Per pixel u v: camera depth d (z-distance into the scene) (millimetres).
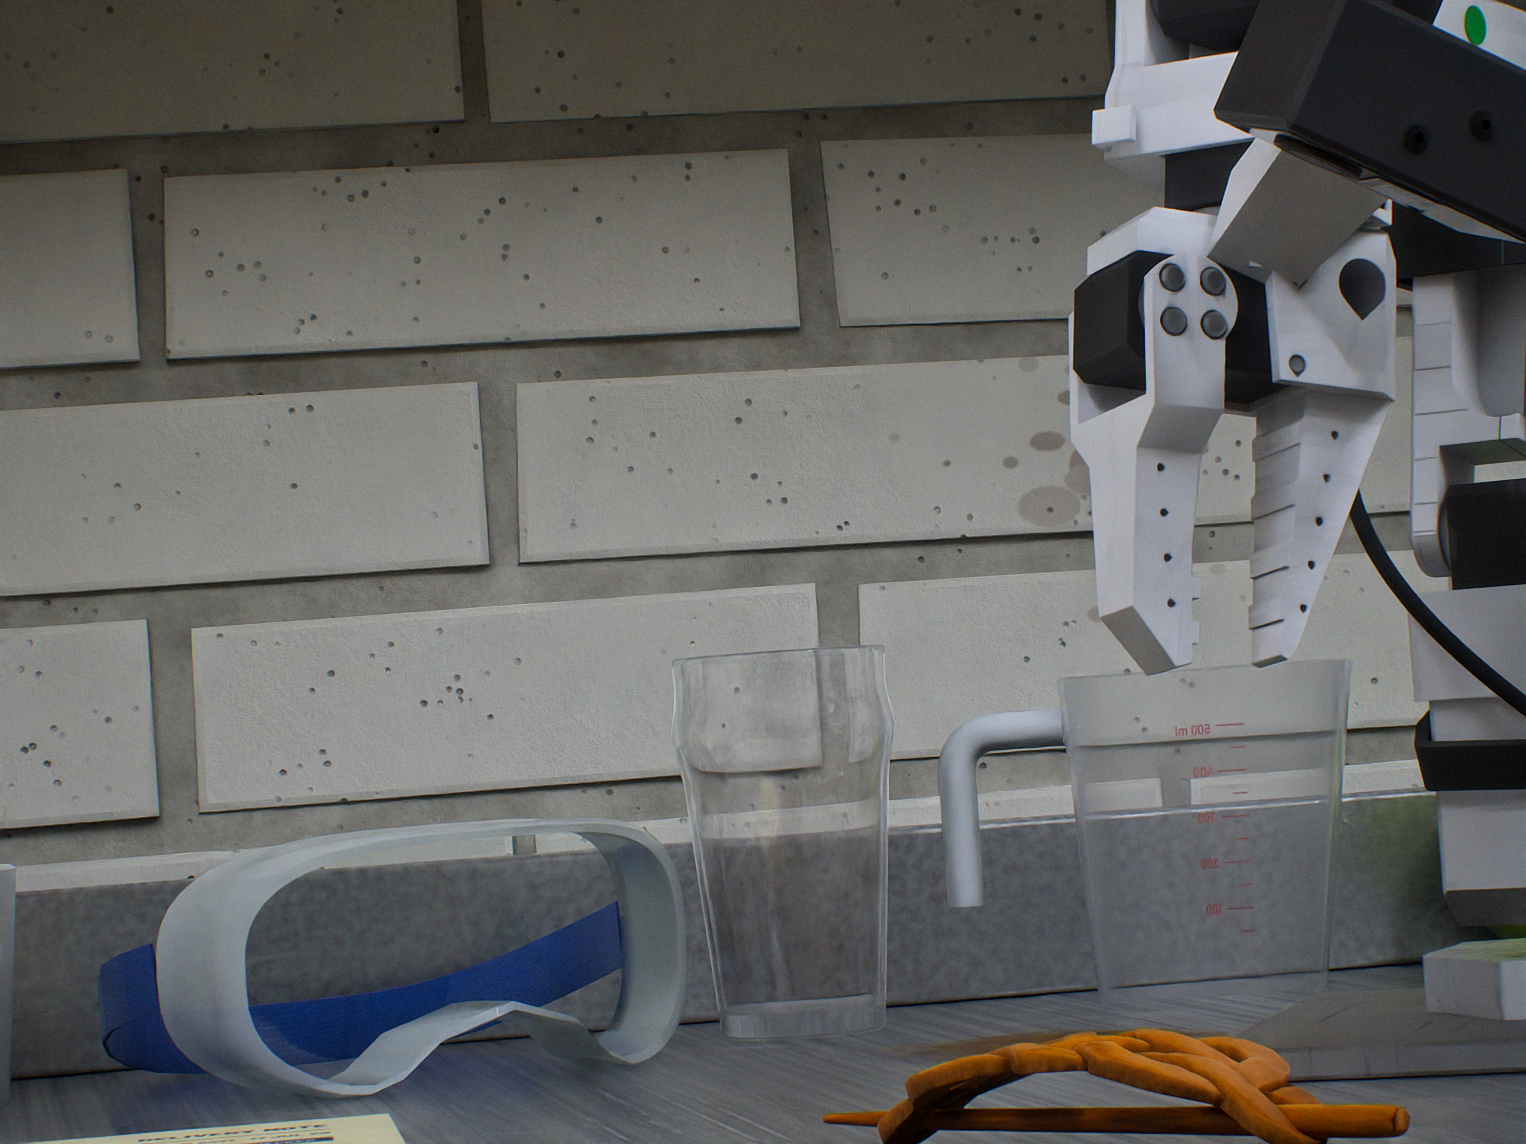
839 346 1425
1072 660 1433
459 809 1392
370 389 1391
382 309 1391
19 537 1366
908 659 1422
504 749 1393
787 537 1415
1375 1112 859
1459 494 1071
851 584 1422
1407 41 861
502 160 1406
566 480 1402
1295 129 859
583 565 1405
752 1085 1127
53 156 1378
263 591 1384
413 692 1388
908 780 1422
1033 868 1400
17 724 1361
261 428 1382
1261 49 887
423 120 1397
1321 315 937
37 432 1368
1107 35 1444
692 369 1415
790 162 1425
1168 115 950
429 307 1394
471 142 1404
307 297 1386
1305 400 939
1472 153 869
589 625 1400
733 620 1409
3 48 1371
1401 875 1425
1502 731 1062
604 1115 1069
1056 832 1402
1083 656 1434
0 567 1364
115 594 1374
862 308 1425
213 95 1383
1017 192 1437
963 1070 899
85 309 1372
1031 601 1431
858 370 1423
